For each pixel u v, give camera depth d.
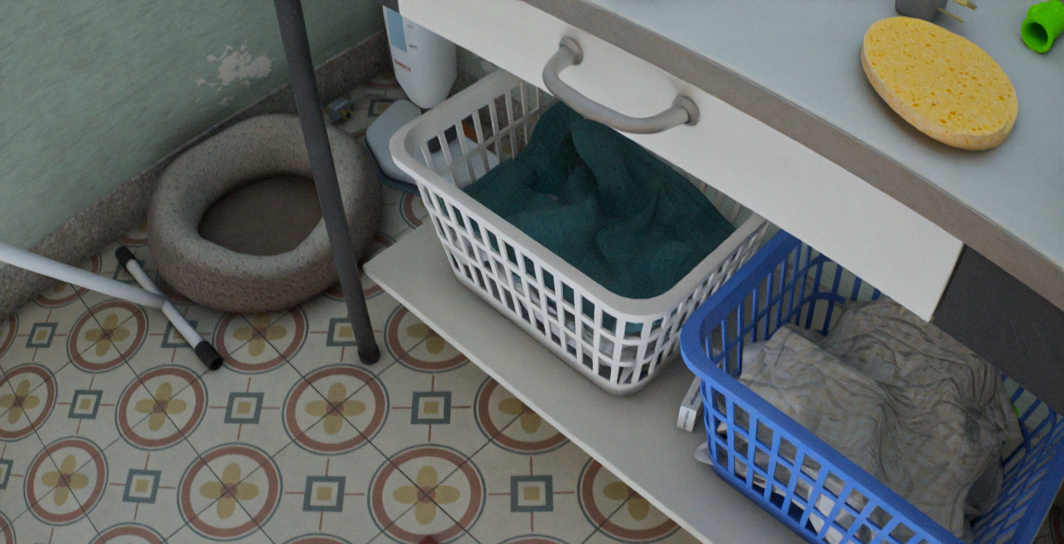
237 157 1.522
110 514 1.152
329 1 1.607
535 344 1.128
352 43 1.713
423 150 1.086
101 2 1.239
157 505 1.164
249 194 1.571
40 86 1.232
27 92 1.218
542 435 1.237
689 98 0.532
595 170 1.102
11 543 1.109
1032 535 0.674
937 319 0.482
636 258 1.047
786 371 0.914
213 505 1.167
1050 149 0.409
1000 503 0.841
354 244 1.392
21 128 1.244
